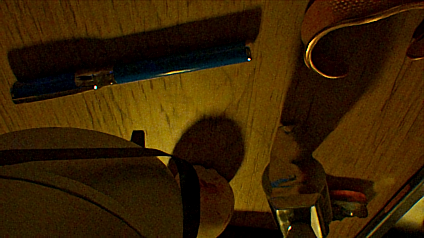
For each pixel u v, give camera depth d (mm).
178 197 140
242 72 265
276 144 287
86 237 83
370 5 211
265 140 311
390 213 357
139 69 253
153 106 289
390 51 251
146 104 288
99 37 250
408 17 234
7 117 302
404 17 234
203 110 291
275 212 263
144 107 290
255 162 330
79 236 82
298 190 262
